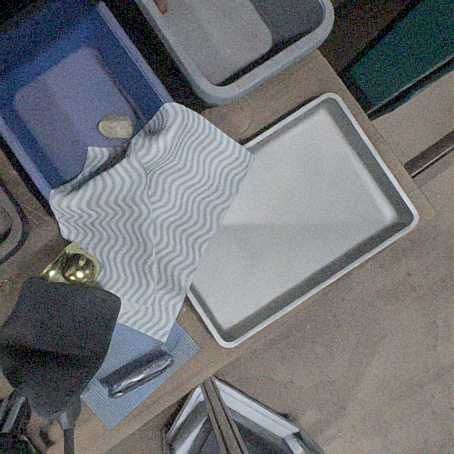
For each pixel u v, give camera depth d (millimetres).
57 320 447
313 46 495
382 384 1374
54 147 595
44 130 596
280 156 596
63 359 431
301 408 1371
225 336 573
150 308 584
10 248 483
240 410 1223
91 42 587
